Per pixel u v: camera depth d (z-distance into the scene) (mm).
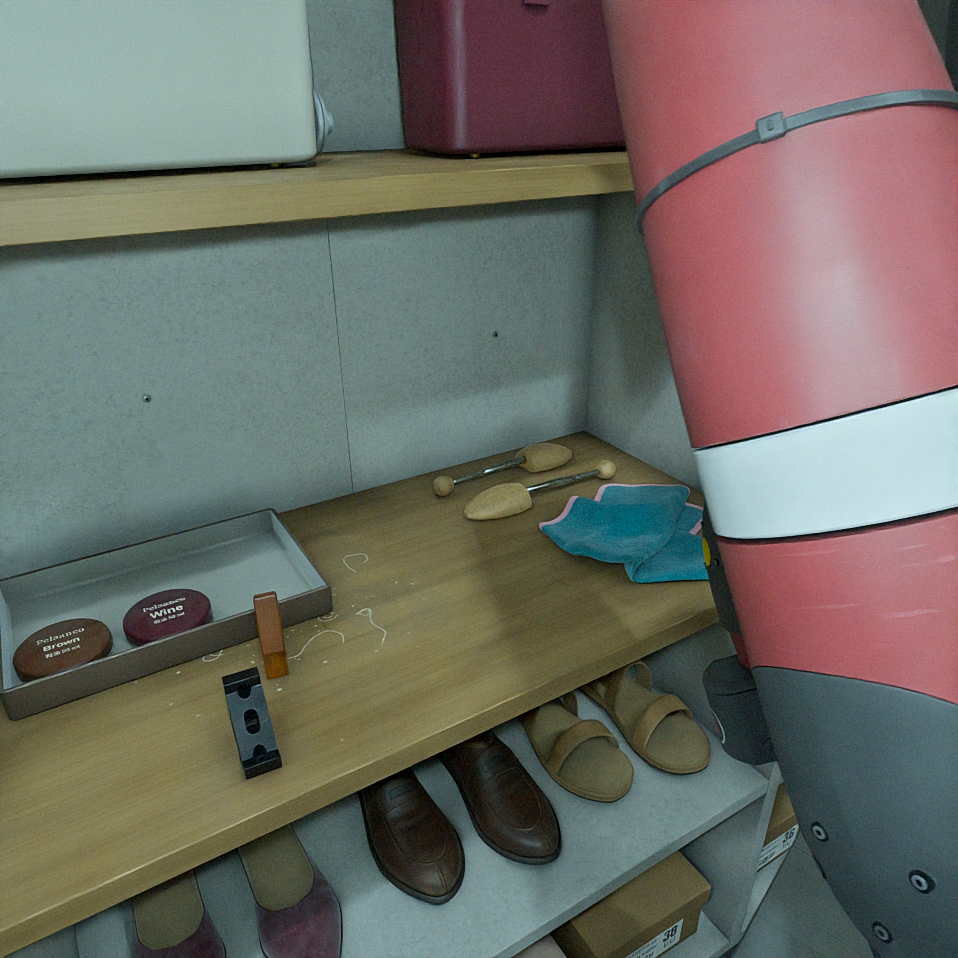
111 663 577
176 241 673
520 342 919
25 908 426
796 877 565
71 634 612
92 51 433
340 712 560
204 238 684
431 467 922
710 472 243
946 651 197
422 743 537
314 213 449
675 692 1003
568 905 754
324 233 740
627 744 941
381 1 684
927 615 198
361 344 808
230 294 716
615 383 953
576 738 886
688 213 224
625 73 242
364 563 741
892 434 197
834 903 546
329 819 848
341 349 798
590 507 790
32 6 410
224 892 771
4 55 411
